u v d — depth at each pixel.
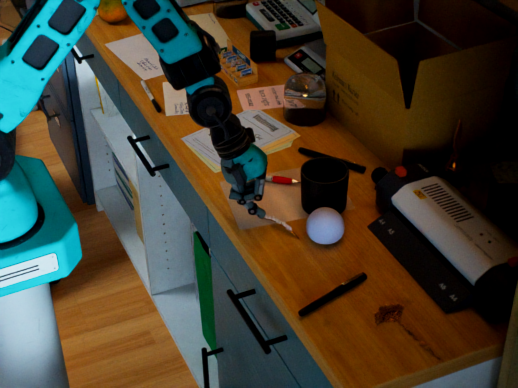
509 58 1.654
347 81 1.827
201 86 1.498
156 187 2.478
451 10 1.803
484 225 1.494
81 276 2.909
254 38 2.103
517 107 1.814
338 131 1.884
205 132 1.916
